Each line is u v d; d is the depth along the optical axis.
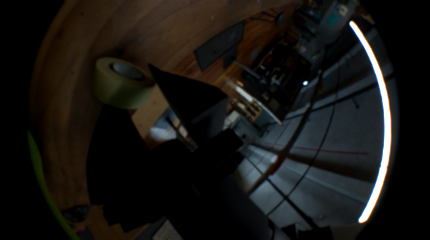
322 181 1.083
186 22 0.080
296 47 5.974
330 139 1.728
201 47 1.128
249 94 3.527
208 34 0.117
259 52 2.942
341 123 1.496
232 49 1.674
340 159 1.040
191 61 1.211
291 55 3.577
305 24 3.687
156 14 0.052
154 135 1.763
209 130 0.052
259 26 1.597
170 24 0.071
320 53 4.416
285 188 2.237
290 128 4.935
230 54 1.769
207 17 0.090
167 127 1.971
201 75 1.634
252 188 2.770
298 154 2.889
